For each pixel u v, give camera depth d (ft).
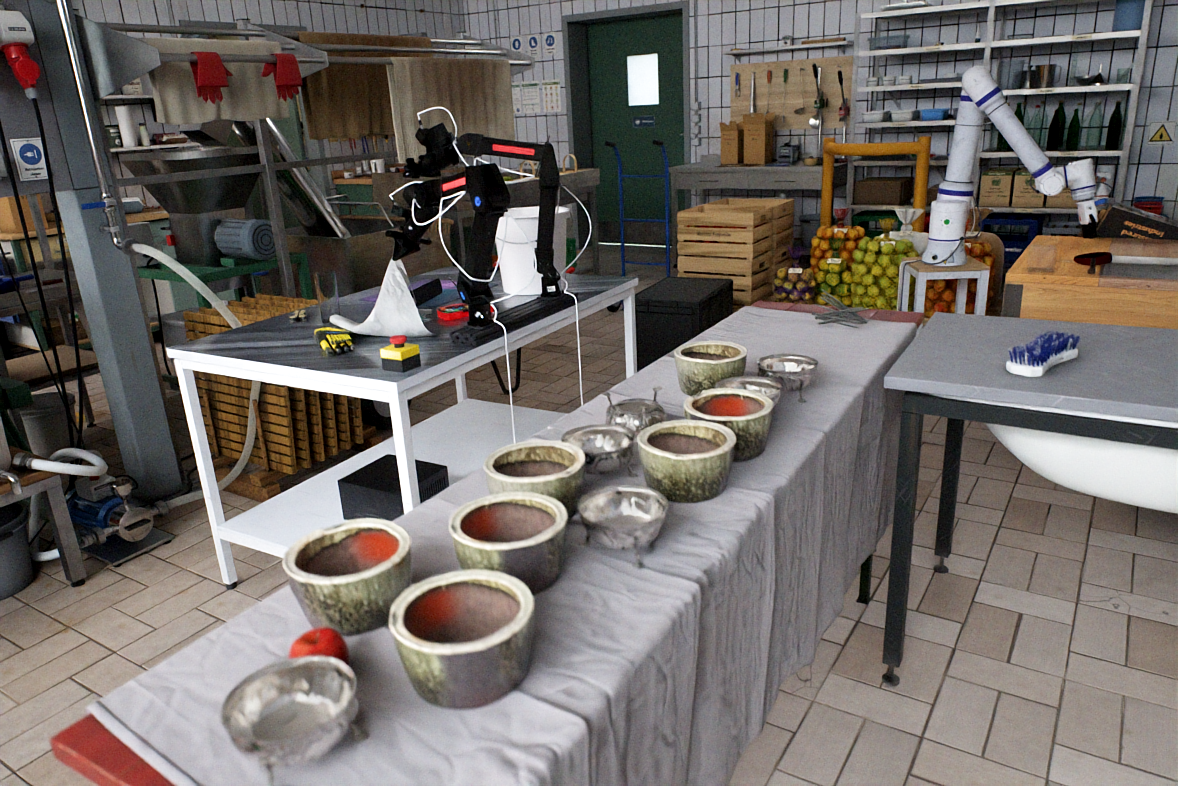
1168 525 8.943
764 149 22.399
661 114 26.176
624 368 15.219
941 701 6.570
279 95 10.267
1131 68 18.579
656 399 5.999
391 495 7.937
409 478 6.808
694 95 24.293
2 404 10.037
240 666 3.300
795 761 6.058
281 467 10.578
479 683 2.922
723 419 4.759
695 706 3.854
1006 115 12.220
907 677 6.858
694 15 23.594
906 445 6.102
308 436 10.855
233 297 20.019
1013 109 20.095
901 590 6.471
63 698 7.161
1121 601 7.696
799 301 16.503
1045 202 19.470
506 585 3.235
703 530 4.140
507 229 9.025
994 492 9.871
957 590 8.000
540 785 2.666
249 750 2.603
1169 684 6.618
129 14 18.896
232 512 10.417
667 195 17.961
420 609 3.247
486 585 3.303
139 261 13.192
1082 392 5.433
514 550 3.509
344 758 2.798
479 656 2.873
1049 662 6.942
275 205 11.975
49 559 9.026
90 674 7.459
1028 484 10.023
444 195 7.373
